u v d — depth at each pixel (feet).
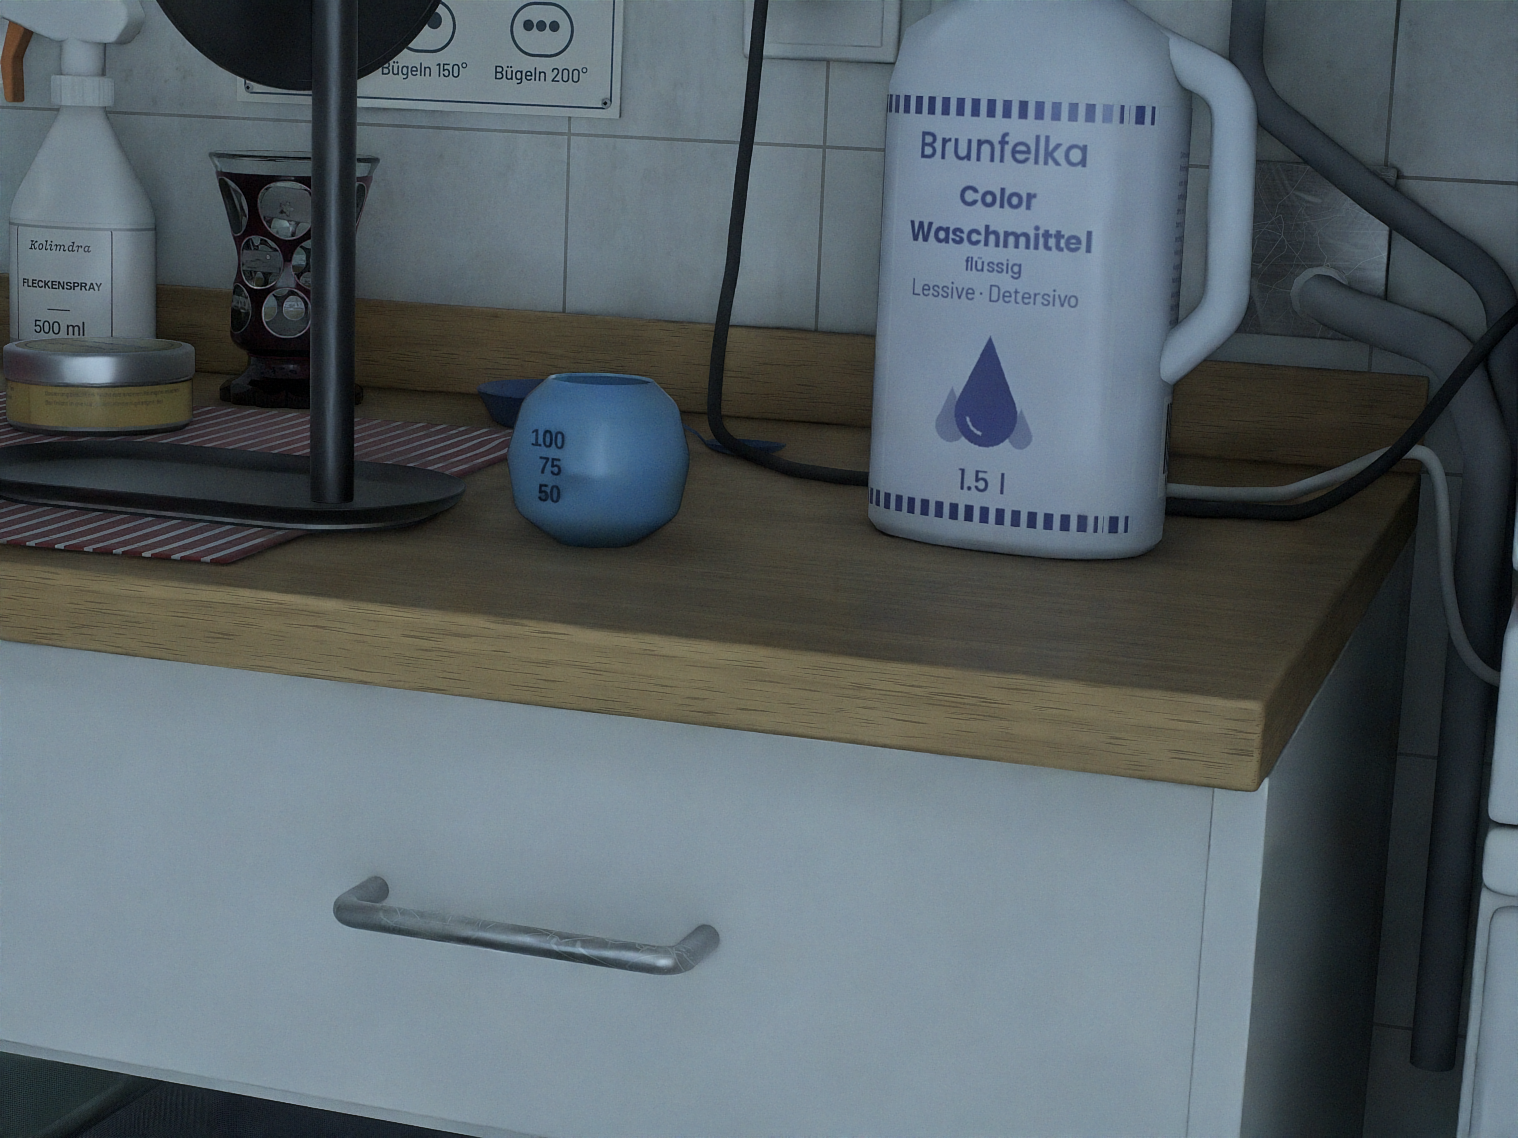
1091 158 3.384
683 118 4.815
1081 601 3.223
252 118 5.089
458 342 4.980
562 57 4.858
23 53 4.781
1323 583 3.413
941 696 2.832
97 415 4.172
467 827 3.133
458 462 4.097
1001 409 3.473
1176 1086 2.907
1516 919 2.654
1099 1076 2.934
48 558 3.215
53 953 3.349
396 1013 3.204
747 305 4.833
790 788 2.995
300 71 3.515
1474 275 4.301
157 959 3.300
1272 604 3.256
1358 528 3.869
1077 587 3.313
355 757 3.166
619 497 3.381
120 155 4.744
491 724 3.101
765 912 3.029
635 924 3.084
